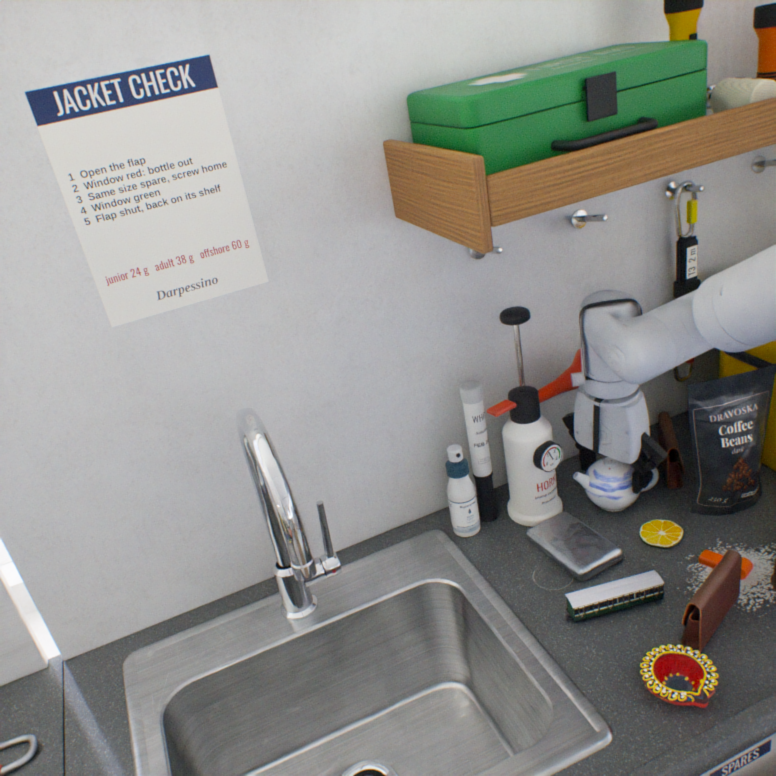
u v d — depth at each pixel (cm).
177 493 102.3
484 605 100.3
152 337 93.2
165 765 86.7
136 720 93.2
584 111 84.6
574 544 104.8
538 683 87.7
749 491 106.2
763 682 82.8
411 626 108.6
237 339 97.4
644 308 121.5
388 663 109.2
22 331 87.2
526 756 79.7
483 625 99.2
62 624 103.1
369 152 94.9
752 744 78.4
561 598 99.3
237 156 89.0
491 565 107.4
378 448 112.0
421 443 114.7
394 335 106.0
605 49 97.6
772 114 86.4
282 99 88.6
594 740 79.8
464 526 112.7
